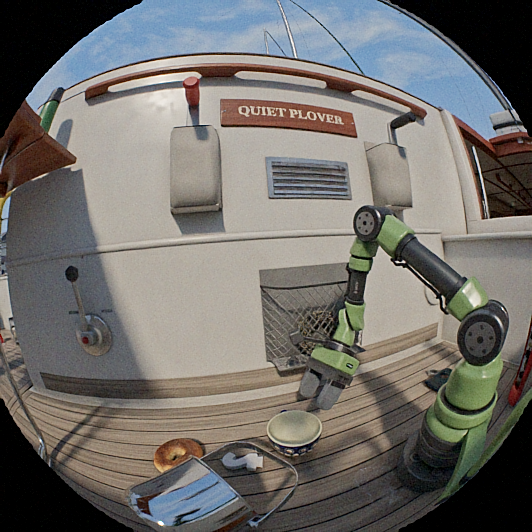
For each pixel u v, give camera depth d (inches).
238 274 23.11
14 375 16.73
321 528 6.41
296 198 24.10
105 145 19.25
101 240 19.88
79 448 10.94
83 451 10.82
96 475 8.48
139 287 20.99
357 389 22.32
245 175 22.83
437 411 9.05
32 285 17.72
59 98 12.95
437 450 7.56
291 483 11.21
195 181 19.06
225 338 23.07
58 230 18.52
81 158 18.63
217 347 22.92
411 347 28.91
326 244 25.06
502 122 28.98
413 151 27.89
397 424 15.26
